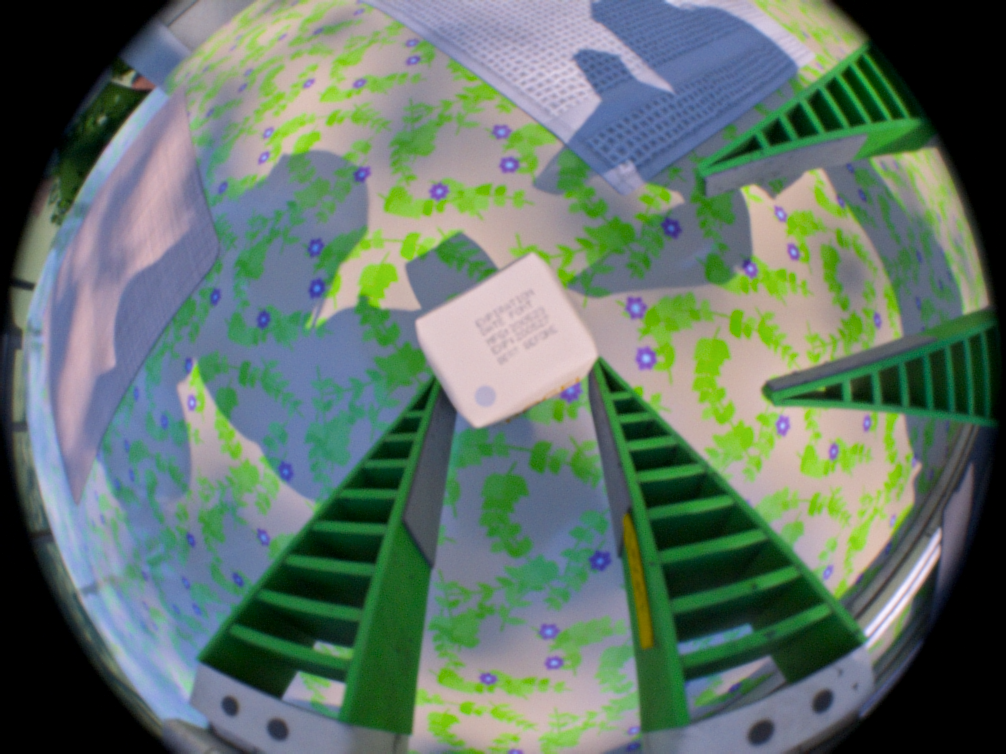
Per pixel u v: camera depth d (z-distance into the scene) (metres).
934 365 0.054
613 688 0.190
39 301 0.272
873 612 0.143
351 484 0.089
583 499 0.199
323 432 0.210
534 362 0.099
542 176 0.208
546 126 0.205
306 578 0.070
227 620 0.052
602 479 0.198
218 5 0.249
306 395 0.212
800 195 0.195
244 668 0.051
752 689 0.179
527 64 0.210
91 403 0.233
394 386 0.208
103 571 0.230
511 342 0.099
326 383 0.211
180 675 0.216
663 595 0.052
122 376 0.228
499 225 0.208
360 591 0.070
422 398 0.119
